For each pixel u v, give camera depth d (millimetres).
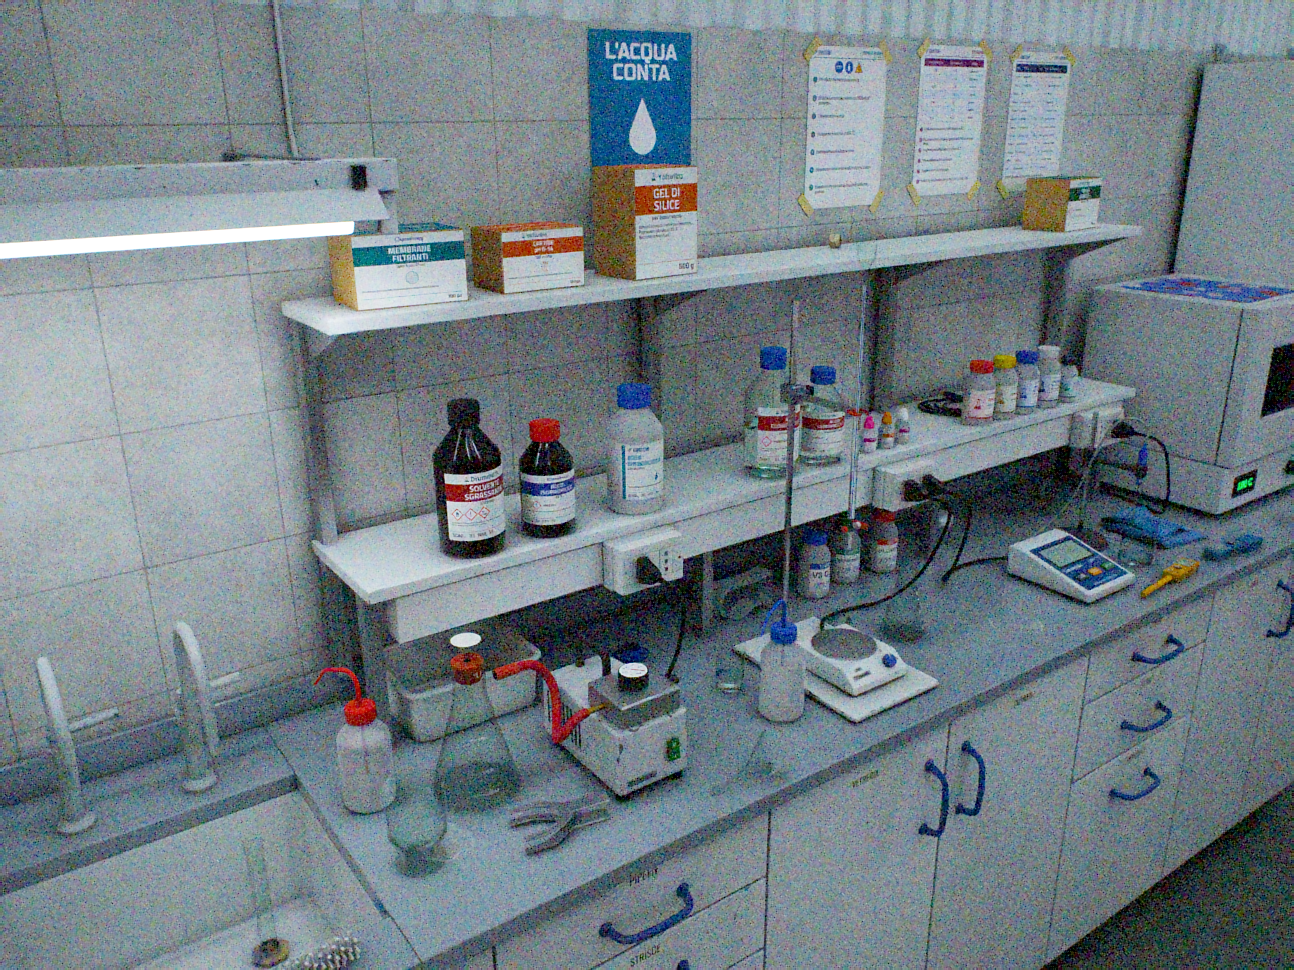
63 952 1397
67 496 1410
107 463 1428
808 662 1752
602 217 1677
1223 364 2348
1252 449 2420
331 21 1444
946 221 2289
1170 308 2421
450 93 1569
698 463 1957
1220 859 2664
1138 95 2576
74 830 1399
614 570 1646
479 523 1520
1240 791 2589
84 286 1355
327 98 1468
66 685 1474
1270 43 2867
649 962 1450
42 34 1258
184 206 1091
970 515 1939
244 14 1379
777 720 1639
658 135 1798
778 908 1593
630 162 1780
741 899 1533
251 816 1508
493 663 1816
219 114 1394
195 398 1472
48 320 1342
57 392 1370
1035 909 2102
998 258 2428
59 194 1033
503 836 1389
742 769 1526
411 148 1557
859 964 1770
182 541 1514
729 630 1942
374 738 1473
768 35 1880
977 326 2450
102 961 1431
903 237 2203
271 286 1492
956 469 2145
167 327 1426
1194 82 2702
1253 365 2312
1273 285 2563
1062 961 2348
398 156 1549
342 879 1416
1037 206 2292
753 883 1543
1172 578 2114
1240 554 2252
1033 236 2194
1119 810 2209
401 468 1686
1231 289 2501
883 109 2090
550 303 1525
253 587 1595
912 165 2182
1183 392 2436
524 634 1904
